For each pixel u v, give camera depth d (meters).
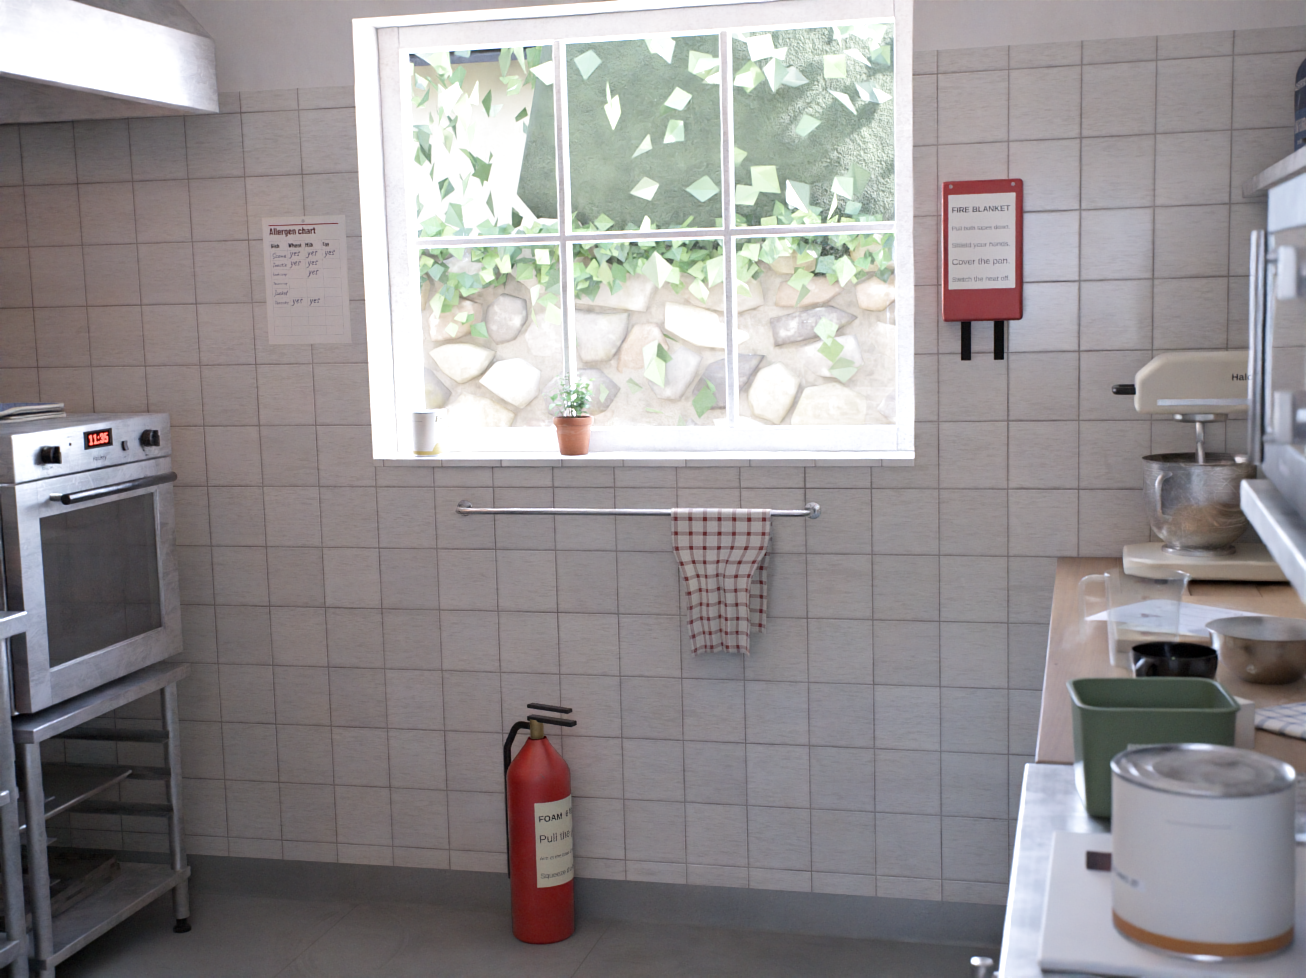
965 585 3.775
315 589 4.172
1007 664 3.774
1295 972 1.463
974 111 3.640
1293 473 1.417
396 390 4.208
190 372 4.180
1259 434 1.316
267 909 4.222
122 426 3.777
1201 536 3.347
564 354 4.101
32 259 4.247
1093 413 3.659
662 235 4.005
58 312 4.248
